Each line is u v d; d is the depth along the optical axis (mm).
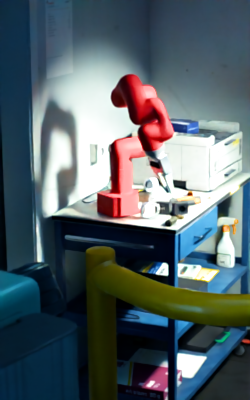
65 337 1430
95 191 4141
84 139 4065
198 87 4522
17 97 3642
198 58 4488
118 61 4283
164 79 4580
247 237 4456
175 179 4148
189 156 4096
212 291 4188
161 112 3542
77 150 4018
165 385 3915
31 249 3779
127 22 4325
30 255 3787
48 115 3770
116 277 2625
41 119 3725
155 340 4486
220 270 4440
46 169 3799
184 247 3710
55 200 3891
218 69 4462
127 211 3788
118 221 3721
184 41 4495
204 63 4482
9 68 3627
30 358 1372
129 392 3928
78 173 4047
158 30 4533
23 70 3605
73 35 3886
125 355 4331
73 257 4081
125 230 3735
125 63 4349
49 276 1692
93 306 2727
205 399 4188
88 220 3760
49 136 3794
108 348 2756
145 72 4556
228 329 4565
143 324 3780
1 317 1491
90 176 4149
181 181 4173
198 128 4273
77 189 4053
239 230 4611
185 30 4480
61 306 1689
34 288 1548
